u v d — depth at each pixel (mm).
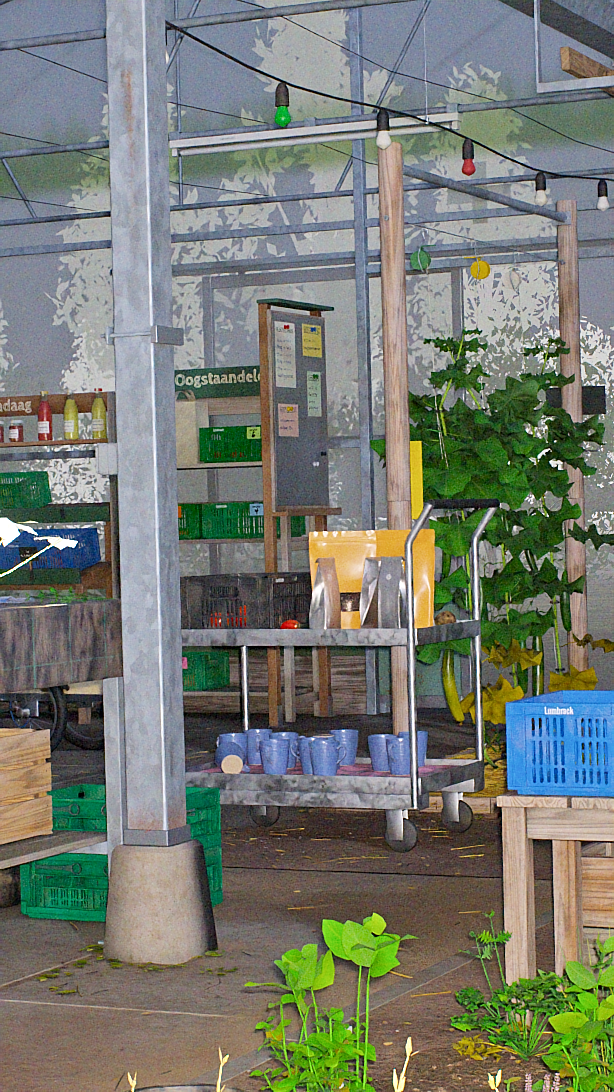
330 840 7227
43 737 5582
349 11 11672
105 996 4952
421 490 7862
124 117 5343
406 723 7783
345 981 5043
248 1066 4273
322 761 7060
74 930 5762
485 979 5021
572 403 9338
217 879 6039
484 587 8538
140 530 5350
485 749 8416
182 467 11614
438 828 7432
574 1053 3460
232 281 12108
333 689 11799
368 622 7077
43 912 5939
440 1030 4534
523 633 8553
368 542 7248
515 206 8822
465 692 11640
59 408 12223
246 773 7277
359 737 10536
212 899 6011
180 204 12094
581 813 4447
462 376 8123
